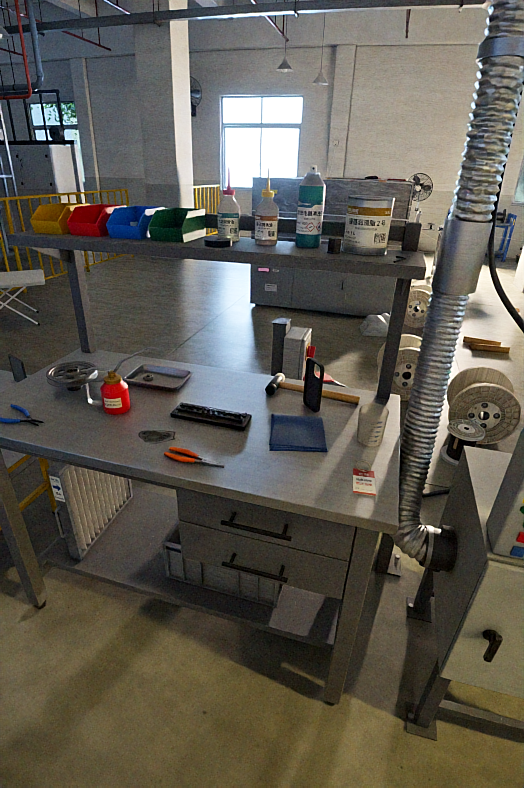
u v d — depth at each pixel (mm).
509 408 2466
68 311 4714
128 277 6196
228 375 1468
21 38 5915
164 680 1353
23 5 8964
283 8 5293
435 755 1185
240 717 1265
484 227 993
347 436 1154
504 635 964
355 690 1342
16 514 1356
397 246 4297
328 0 5128
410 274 963
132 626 1514
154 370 1471
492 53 846
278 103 8799
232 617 1363
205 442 1110
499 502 915
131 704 1286
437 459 2462
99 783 1107
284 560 1052
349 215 1041
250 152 9397
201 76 8836
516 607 918
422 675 1387
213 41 8334
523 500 828
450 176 8406
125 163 10120
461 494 1204
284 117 8887
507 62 842
